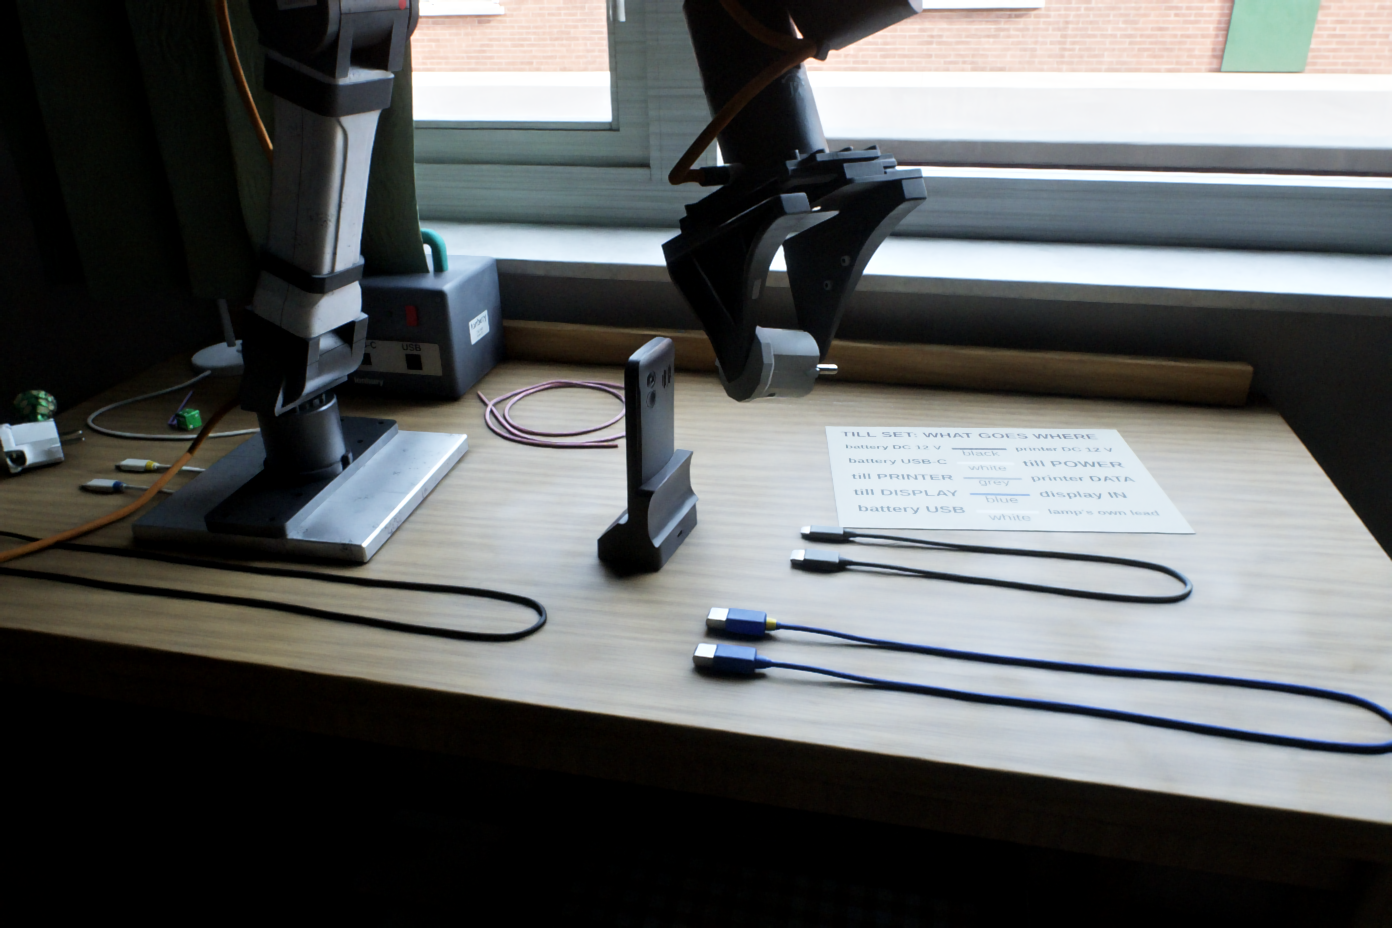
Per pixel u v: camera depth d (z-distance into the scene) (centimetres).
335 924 130.0
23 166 108.7
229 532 74.3
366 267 103.0
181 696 72.5
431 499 82.1
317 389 79.3
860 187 51.3
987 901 130.4
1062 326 102.8
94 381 135.7
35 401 95.9
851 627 65.0
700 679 60.5
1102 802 52.4
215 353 110.4
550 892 130.4
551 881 137.5
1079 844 59.7
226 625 66.5
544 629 65.4
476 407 99.5
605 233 118.7
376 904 132.8
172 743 164.6
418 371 100.0
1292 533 74.5
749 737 56.0
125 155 103.4
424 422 96.4
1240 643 62.6
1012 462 86.0
